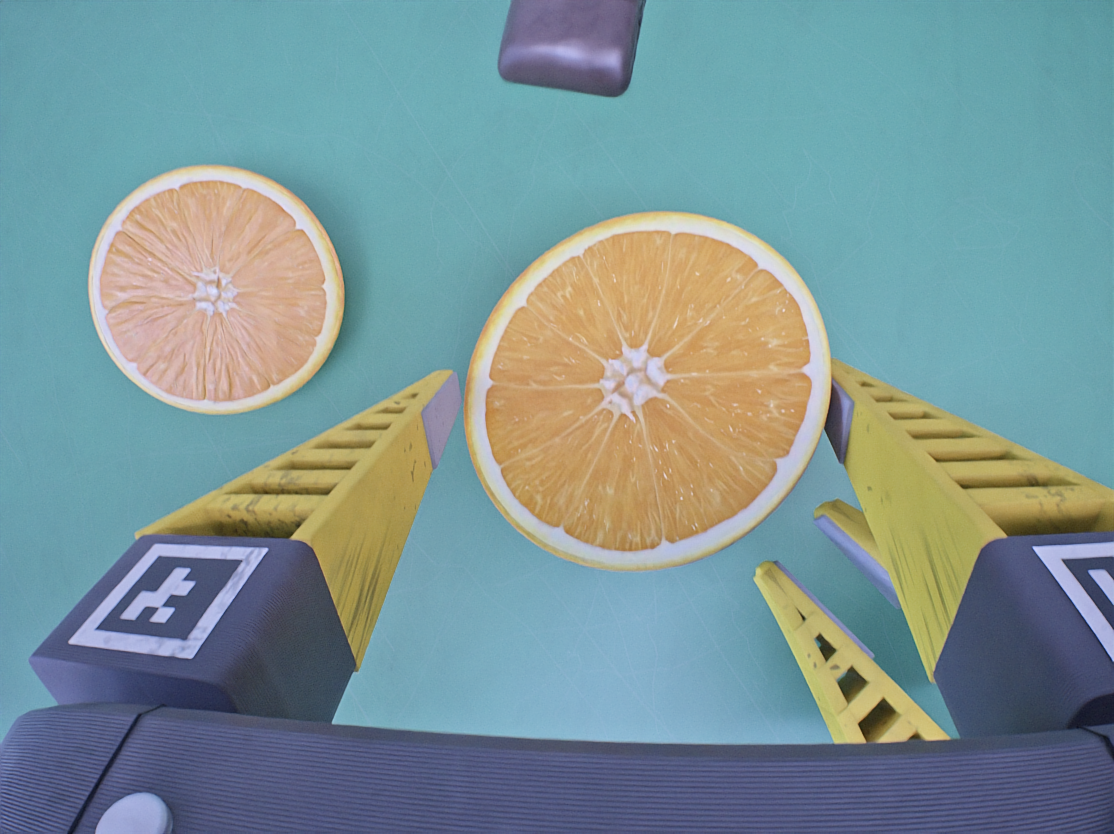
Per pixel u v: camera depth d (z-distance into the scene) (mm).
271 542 76
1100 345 208
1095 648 51
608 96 223
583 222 223
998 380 210
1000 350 210
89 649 62
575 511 124
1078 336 208
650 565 115
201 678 58
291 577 72
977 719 65
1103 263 209
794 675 208
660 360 126
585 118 226
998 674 62
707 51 224
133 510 228
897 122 218
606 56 210
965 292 212
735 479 113
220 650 61
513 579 217
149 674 59
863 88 219
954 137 216
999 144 215
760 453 113
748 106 222
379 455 99
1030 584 59
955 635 72
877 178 217
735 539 111
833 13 222
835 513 118
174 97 238
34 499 232
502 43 219
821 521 121
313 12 236
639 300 132
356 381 225
